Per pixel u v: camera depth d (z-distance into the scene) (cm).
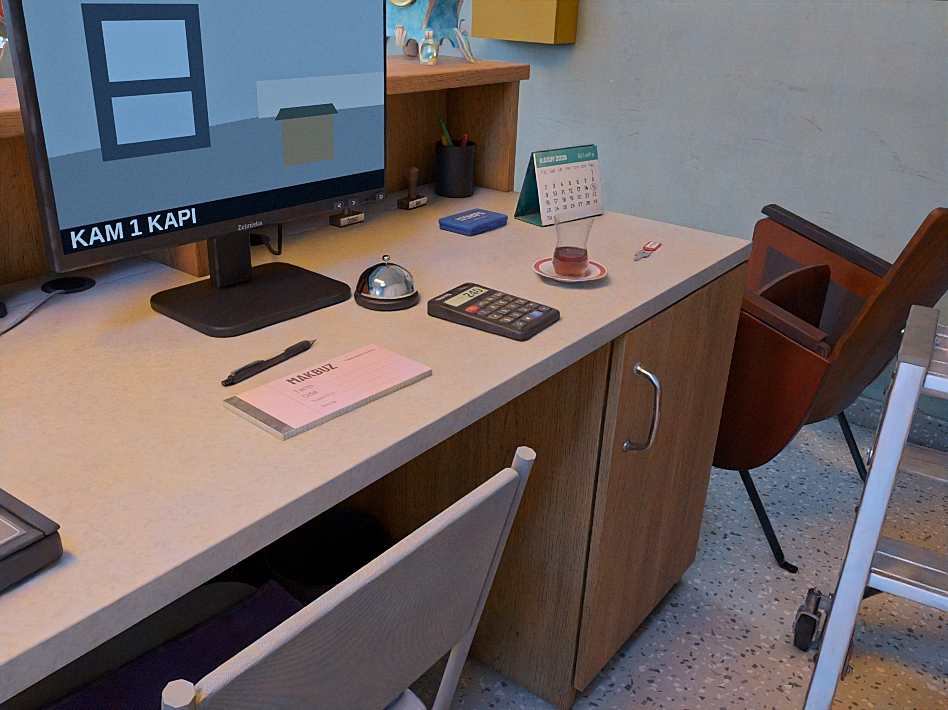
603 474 121.1
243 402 80.7
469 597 66.8
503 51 278.1
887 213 220.6
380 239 135.7
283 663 46.0
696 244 140.1
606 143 265.2
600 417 118.0
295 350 92.6
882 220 221.8
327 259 125.1
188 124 93.0
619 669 151.6
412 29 152.2
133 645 92.2
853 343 158.0
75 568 58.7
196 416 79.5
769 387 168.0
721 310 140.0
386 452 75.8
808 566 181.0
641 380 120.2
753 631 161.9
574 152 149.1
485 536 62.3
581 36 259.1
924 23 202.1
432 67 147.8
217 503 66.6
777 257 214.1
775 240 213.4
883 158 217.1
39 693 85.5
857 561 96.3
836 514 199.7
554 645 138.3
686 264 129.6
